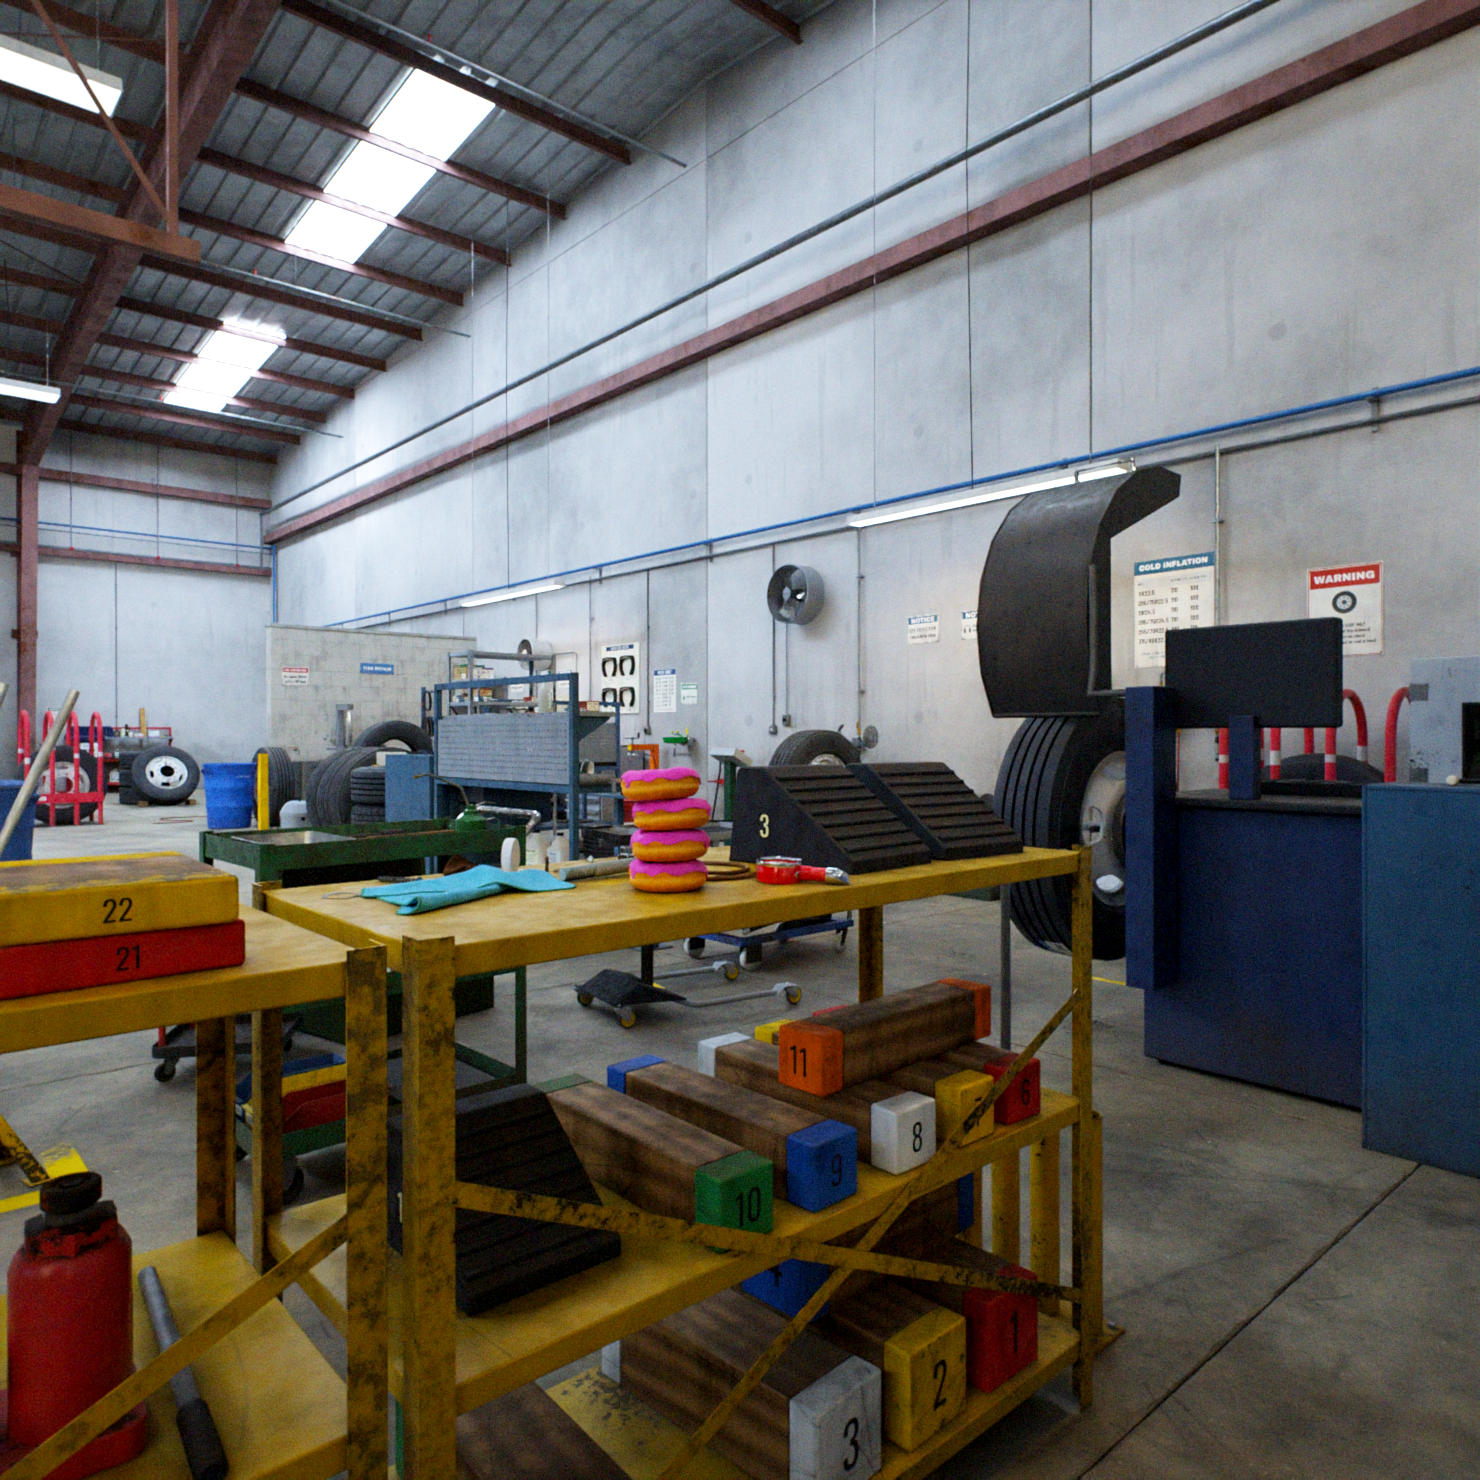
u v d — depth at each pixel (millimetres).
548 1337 1054
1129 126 7807
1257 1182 2607
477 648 15657
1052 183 8086
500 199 13566
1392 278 6498
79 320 15511
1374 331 6574
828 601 10165
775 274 10722
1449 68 6267
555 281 13958
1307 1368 1842
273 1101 1332
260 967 881
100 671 20838
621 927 1103
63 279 14977
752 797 1590
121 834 11893
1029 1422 1698
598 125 10576
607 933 1091
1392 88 6495
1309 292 6862
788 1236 1270
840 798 1595
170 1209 2466
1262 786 3612
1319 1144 2848
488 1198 993
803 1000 4403
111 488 20966
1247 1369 1839
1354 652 6661
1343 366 6709
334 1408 943
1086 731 3739
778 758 8480
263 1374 994
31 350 17138
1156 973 3358
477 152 12570
